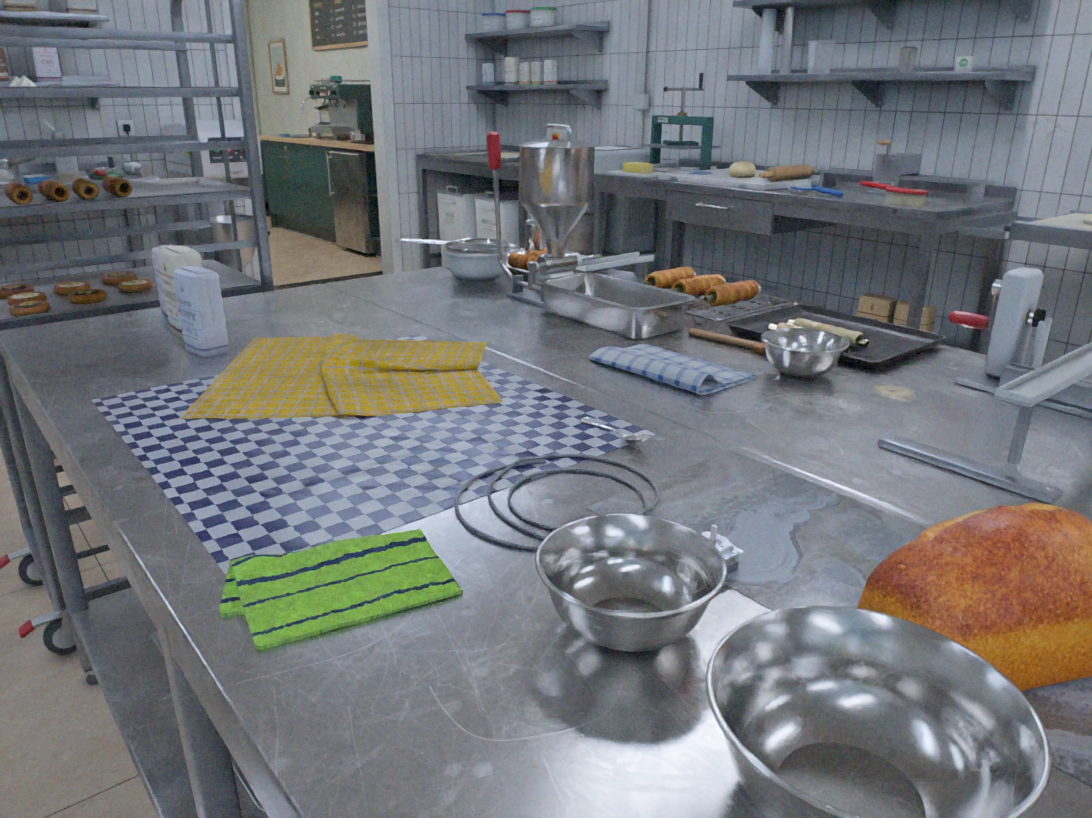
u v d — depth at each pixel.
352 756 0.565
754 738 0.559
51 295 1.953
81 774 1.617
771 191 3.567
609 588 0.747
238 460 1.021
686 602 0.715
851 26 3.795
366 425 1.132
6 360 1.494
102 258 1.764
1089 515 0.898
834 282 4.176
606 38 5.009
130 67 4.459
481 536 0.850
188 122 2.173
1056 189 3.287
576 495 0.939
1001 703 0.515
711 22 4.391
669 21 4.607
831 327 1.511
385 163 5.611
